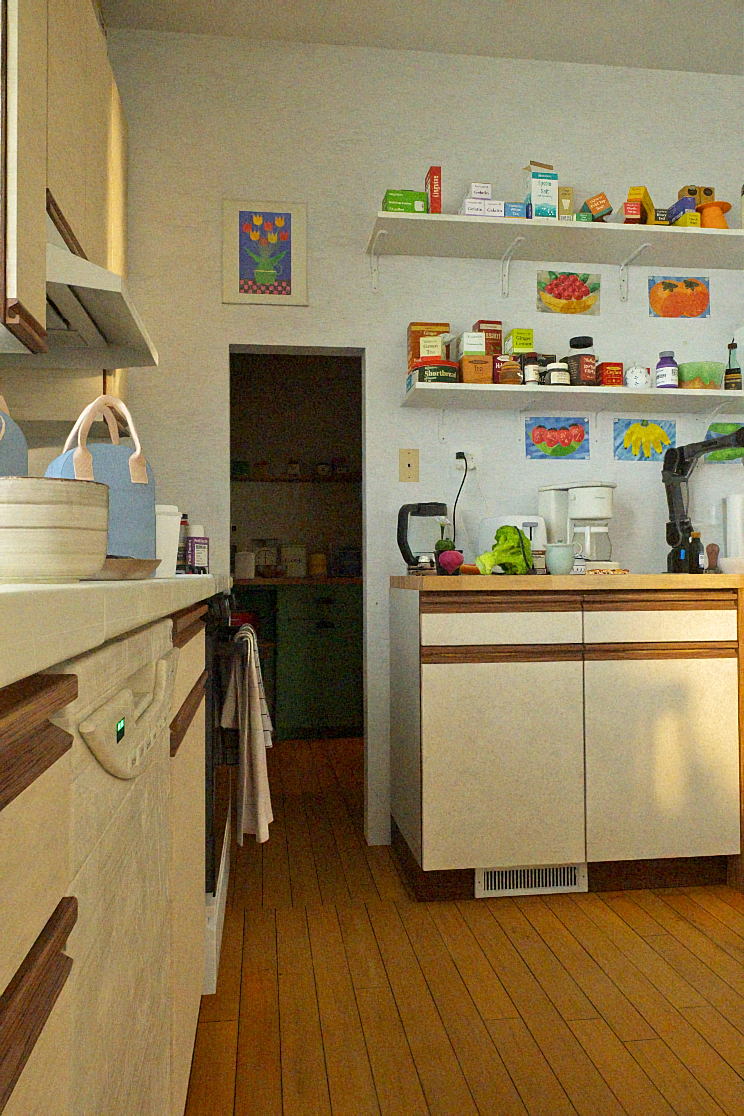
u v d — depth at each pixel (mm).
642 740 2372
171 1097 1120
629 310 3018
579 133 3010
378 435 2888
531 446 2956
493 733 2316
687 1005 1787
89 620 487
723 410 2990
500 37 2868
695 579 2383
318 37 2862
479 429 2935
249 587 4633
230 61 2852
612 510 2730
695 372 2764
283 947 2076
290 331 2857
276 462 5072
